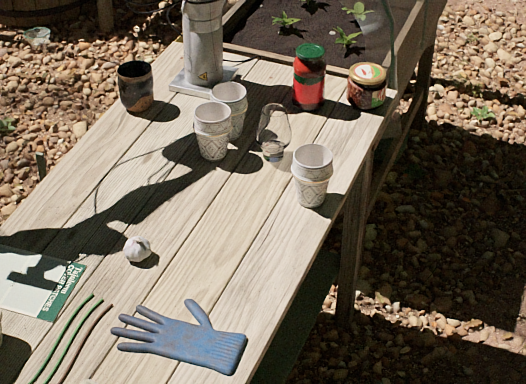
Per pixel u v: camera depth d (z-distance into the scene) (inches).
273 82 83.37
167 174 72.55
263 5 101.35
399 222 114.35
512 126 131.15
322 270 93.04
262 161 73.91
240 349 57.72
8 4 149.93
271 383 81.57
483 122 130.95
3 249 65.10
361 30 97.15
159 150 75.00
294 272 63.83
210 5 76.53
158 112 79.38
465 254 109.67
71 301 61.49
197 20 77.19
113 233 66.86
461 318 100.97
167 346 57.65
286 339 85.79
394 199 117.08
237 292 62.22
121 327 59.01
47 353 57.44
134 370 56.57
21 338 58.41
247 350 58.08
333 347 97.37
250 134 76.86
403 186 120.08
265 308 61.06
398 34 96.74
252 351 58.02
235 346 57.76
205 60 79.75
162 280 63.04
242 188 71.15
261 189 71.08
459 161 122.69
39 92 137.57
